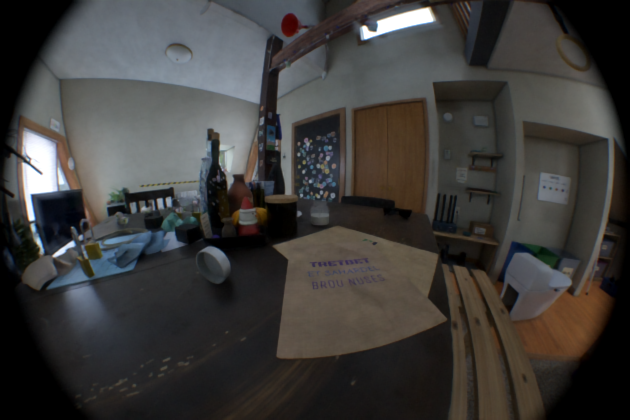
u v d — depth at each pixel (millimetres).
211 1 493
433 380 59
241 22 841
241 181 532
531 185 782
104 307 71
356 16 576
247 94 2427
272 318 150
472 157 1299
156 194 844
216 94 2185
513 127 670
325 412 53
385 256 295
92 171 1049
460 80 896
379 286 203
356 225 518
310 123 2314
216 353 92
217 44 1057
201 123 2359
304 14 1299
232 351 99
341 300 181
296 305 172
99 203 1352
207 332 112
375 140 1707
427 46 975
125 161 1549
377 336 120
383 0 428
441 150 1561
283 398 63
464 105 1208
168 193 929
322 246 351
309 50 960
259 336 122
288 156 2759
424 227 471
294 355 104
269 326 137
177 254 260
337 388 73
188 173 2792
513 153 740
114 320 66
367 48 1438
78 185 839
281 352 105
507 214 862
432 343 96
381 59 1380
